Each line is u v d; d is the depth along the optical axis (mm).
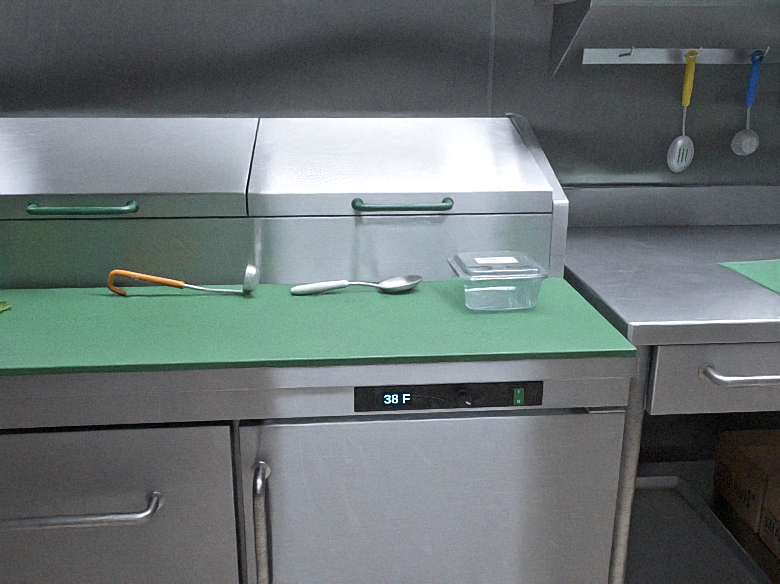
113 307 1310
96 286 1430
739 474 1883
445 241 1465
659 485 2009
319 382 1122
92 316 1267
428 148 1611
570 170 1902
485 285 1444
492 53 1798
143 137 1614
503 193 1448
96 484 1159
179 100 1768
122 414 1126
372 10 1748
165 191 1397
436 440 1184
